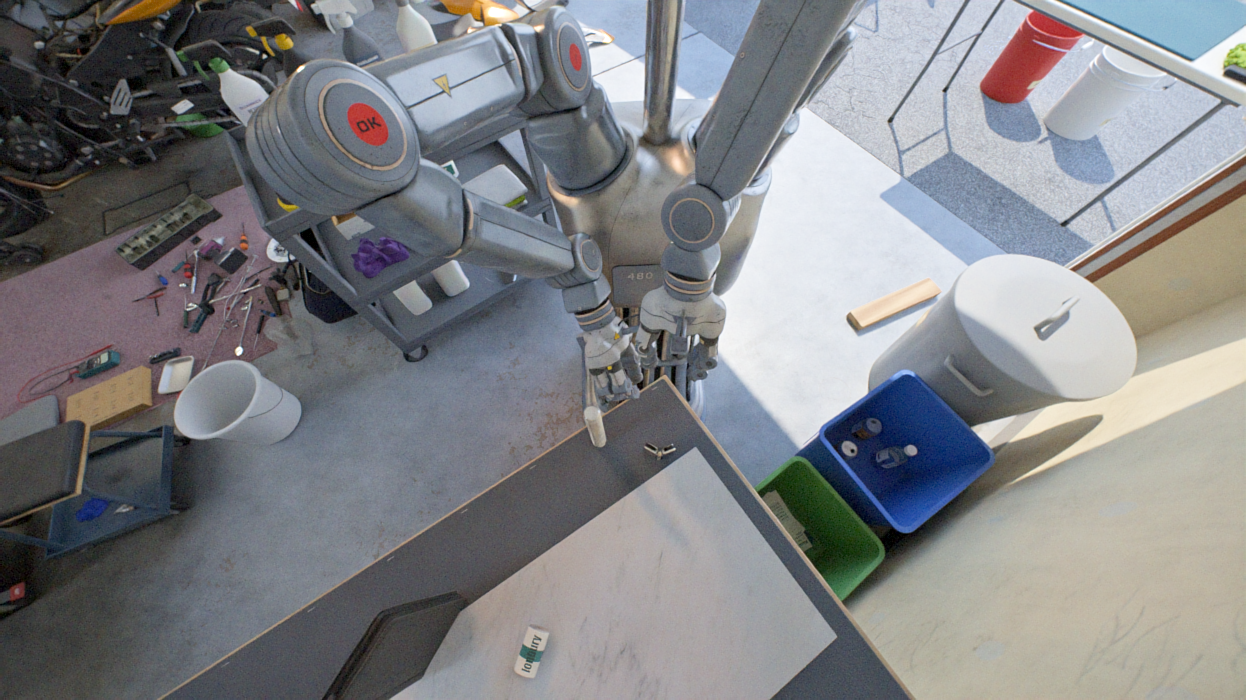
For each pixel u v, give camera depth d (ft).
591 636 2.108
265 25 3.302
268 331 6.215
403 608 1.656
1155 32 4.898
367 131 1.003
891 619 3.156
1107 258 4.574
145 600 4.679
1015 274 3.975
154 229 7.076
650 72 1.963
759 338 5.956
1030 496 3.395
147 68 6.649
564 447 2.552
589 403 4.959
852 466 5.125
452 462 5.291
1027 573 2.601
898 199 7.063
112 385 5.734
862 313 5.951
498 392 5.698
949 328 4.024
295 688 2.050
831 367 5.728
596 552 2.279
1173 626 1.708
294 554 4.859
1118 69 6.619
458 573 2.261
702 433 2.568
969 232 6.709
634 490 2.418
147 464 5.081
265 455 5.393
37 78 5.423
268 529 4.989
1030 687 1.901
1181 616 1.722
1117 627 1.874
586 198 2.155
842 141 7.739
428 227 1.213
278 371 5.931
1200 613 1.680
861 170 7.391
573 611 2.159
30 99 5.581
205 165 7.945
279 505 5.110
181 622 4.575
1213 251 4.104
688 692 1.996
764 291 6.308
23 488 3.983
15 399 5.829
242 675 2.078
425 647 1.917
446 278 5.416
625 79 8.763
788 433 5.339
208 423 5.021
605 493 2.426
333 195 1.046
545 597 2.190
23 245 6.809
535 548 2.306
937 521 4.155
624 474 2.471
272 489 5.198
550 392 5.677
